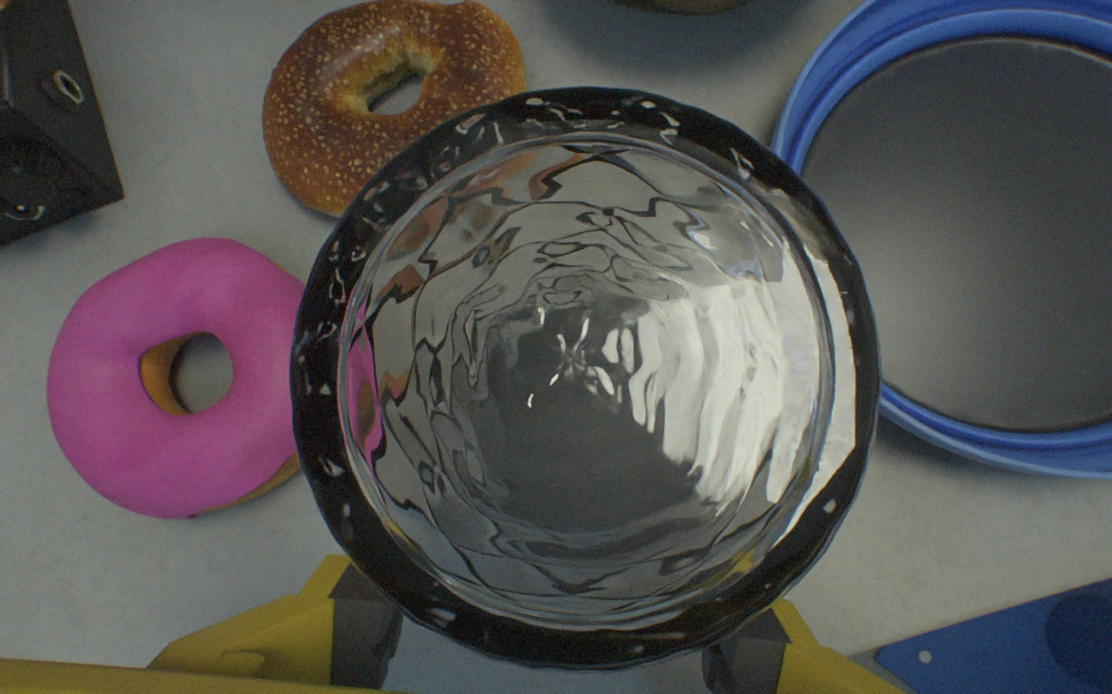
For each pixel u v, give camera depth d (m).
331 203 0.247
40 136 0.248
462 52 0.249
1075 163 0.239
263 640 0.096
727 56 0.264
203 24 0.290
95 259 0.277
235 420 0.219
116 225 0.278
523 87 0.256
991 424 0.230
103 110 0.288
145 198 0.279
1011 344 0.232
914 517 0.230
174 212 0.277
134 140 0.284
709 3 0.243
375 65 0.256
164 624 0.249
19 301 0.277
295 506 0.251
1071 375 0.229
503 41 0.253
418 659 0.238
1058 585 0.223
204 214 0.275
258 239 0.271
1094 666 0.913
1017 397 0.230
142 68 0.289
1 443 0.267
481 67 0.247
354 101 0.256
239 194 0.275
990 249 0.237
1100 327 0.230
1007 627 1.019
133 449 0.222
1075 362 0.230
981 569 0.225
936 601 0.225
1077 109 0.243
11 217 0.270
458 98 0.245
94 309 0.229
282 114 0.245
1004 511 0.228
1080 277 0.233
